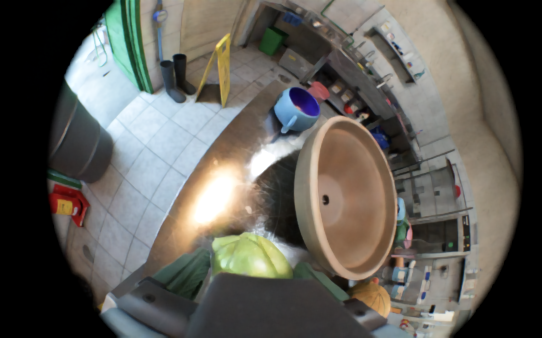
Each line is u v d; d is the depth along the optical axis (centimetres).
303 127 28.4
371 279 30.0
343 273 11.8
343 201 31.7
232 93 117.8
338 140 26.2
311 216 12.4
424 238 133.0
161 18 26.0
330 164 30.3
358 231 25.7
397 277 30.1
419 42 79.8
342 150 28.8
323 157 27.8
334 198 30.8
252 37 152.3
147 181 63.4
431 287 72.7
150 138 70.0
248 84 131.2
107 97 44.1
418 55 97.2
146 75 54.9
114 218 40.8
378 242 21.5
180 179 77.4
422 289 65.9
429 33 56.9
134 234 47.7
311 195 12.7
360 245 22.2
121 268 30.9
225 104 110.8
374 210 27.5
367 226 25.9
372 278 29.9
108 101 45.4
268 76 151.3
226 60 77.6
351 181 31.9
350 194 31.8
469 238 48.5
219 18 78.4
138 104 65.9
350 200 31.3
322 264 13.3
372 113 230.5
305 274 8.5
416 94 149.5
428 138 195.6
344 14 103.7
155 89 74.8
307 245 13.9
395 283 40.6
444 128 153.7
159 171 70.1
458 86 80.0
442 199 135.8
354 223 27.7
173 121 82.7
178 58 66.9
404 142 241.3
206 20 68.4
